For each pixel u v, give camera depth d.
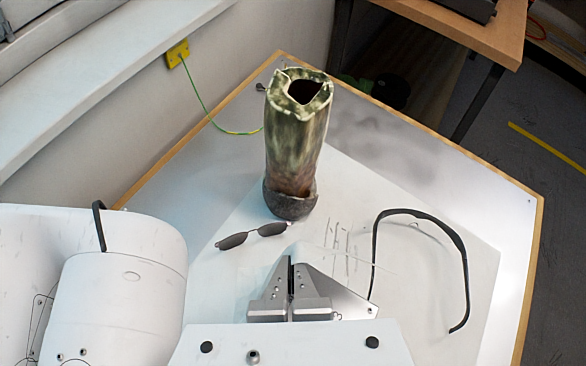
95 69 0.506
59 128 0.453
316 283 0.457
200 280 0.508
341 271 0.530
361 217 0.588
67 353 0.162
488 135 1.886
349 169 0.647
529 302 0.515
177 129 0.753
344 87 0.789
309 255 0.229
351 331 0.145
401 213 0.552
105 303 0.180
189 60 0.682
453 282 0.529
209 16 0.631
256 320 0.162
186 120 0.767
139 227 0.213
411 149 0.688
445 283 0.527
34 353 0.197
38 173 0.480
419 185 0.637
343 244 0.557
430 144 0.700
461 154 0.690
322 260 0.539
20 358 0.182
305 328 0.149
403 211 0.548
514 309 0.506
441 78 1.785
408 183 0.638
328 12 1.218
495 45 0.960
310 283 0.194
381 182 0.634
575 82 2.341
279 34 0.970
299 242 0.249
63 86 0.482
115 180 0.647
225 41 0.760
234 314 0.478
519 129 1.941
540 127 1.973
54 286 0.223
